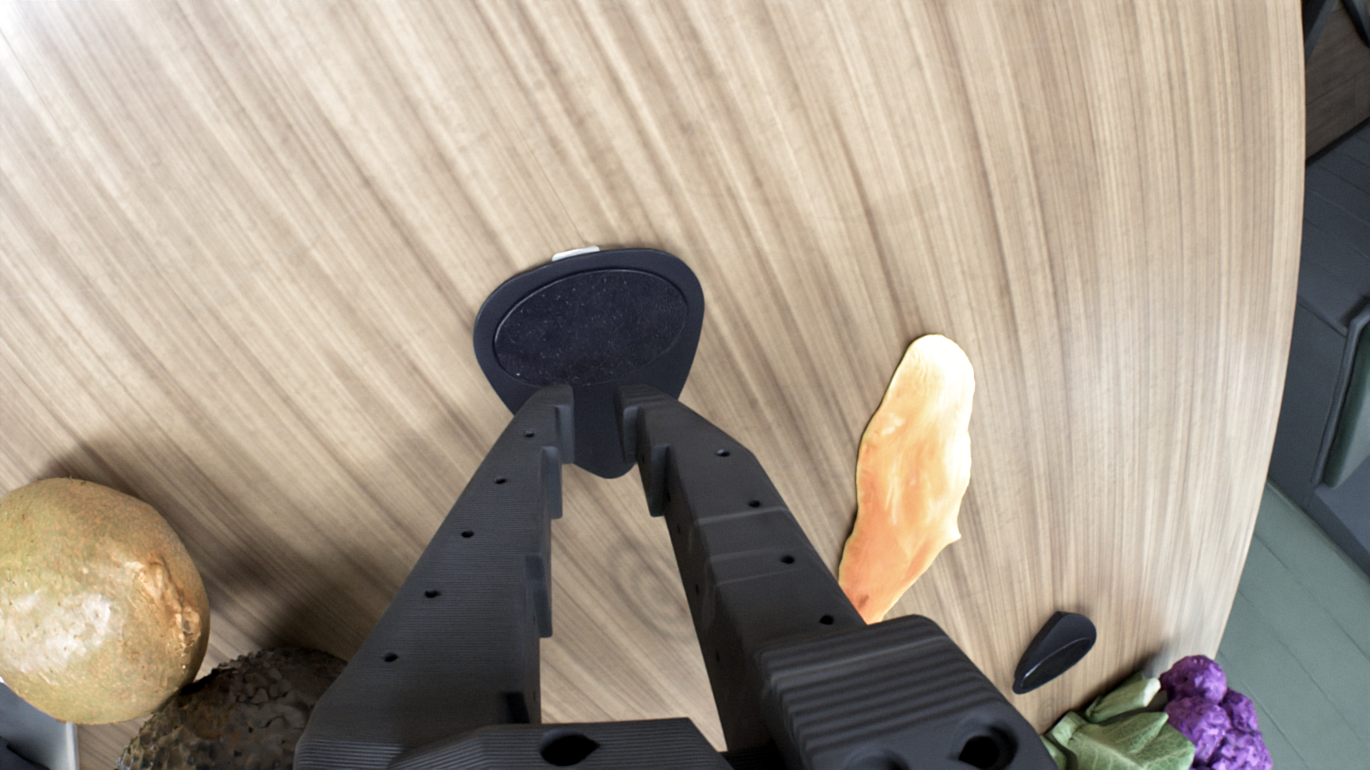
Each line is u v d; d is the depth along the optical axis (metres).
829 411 0.166
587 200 0.126
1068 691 0.300
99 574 0.095
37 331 0.103
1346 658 0.954
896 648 0.067
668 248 0.135
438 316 0.129
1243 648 1.081
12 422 0.109
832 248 0.144
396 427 0.137
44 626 0.088
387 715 0.066
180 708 0.101
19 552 0.089
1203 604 0.310
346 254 0.118
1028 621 0.247
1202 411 0.217
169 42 0.090
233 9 0.091
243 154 0.103
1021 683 0.261
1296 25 0.147
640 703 0.203
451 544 0.089
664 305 0.133
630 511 0.164
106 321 0.108
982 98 0.136
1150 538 0.249
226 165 0.103
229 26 0.092
